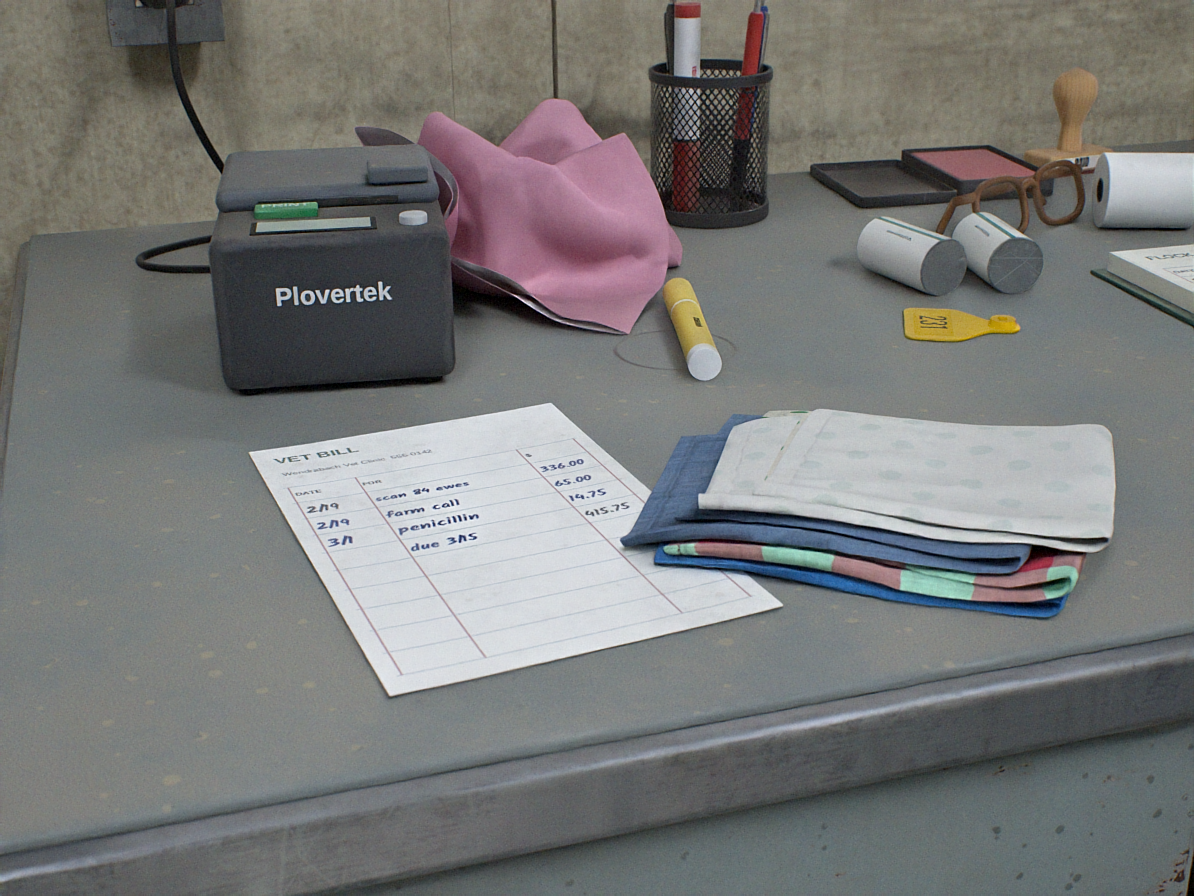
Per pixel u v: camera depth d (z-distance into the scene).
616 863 0.481
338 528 0.586
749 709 0.469
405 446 0.662
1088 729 0.505
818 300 0.854
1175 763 0.540
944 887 0.529
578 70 1.090
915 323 0.808
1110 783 0.534
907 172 1.136
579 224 0.847
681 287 0.821
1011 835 0.529
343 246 0.696
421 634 0.510
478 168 0.869
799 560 0.534
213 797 0.428
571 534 0.580
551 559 0.561
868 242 0.887
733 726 0.467
